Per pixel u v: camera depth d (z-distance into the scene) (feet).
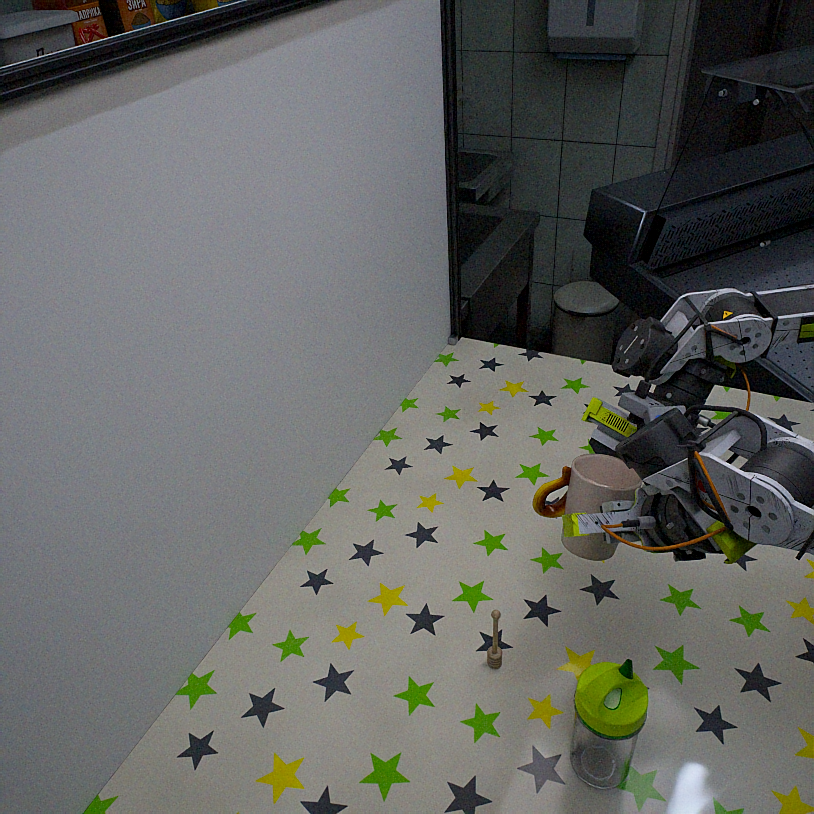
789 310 2.512
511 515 3.904
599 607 3.389
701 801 2.671
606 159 8.683
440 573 3.616
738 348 2.525
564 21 7.642
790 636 3.198
